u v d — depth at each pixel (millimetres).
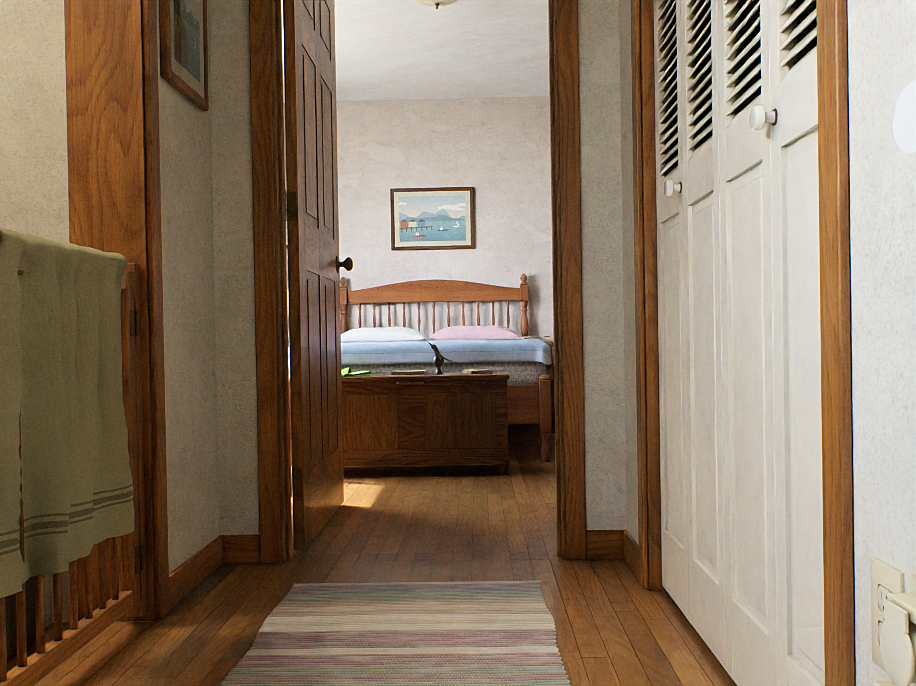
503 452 4292
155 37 2164
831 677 1073
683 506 2042
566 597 2266
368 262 6763
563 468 2654
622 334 2646
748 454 1555
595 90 2639
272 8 2655
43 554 1584
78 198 2120
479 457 4289
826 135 1060
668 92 2157
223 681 1727
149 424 2123
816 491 1243
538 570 2533
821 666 1235
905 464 909
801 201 1281
